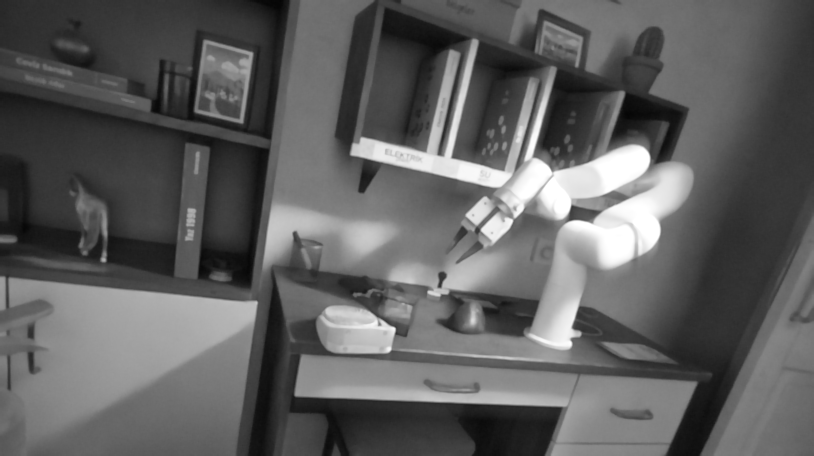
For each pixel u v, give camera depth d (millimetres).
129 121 1163
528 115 1266
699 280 1975
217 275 1098
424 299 1413
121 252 1132
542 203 1152
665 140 1439
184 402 1114
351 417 1315
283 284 1248
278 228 1383
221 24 1152
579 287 1230
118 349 1028
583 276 1234
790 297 1394
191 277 1070
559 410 1294
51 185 1159
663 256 1870
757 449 1590
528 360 1141
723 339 2148
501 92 1360
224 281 1107
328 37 1254
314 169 1357
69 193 1176
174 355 1069
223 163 1258
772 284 2087
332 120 1327
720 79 1669
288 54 951
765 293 2109
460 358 1078
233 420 1168
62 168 1154
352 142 1138
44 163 1140
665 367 1325
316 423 1649
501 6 1152
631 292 1884
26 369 985
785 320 1419
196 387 1110
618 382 1293
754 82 1718
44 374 999
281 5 1127
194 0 1120
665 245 1854
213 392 1127
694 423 2295
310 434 1656
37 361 987
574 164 1388
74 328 987
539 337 1279
